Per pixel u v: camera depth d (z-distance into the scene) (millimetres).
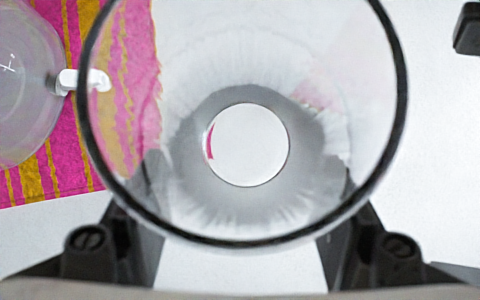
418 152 477
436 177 478
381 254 76
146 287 94
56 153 444
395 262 74
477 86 487
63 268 67
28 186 440
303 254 464
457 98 484
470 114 485
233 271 458
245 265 459
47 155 443
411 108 478
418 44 482
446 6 488
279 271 461
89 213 449
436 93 482
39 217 444
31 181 441
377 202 472
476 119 485
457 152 482
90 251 73
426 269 78
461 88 485
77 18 450
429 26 484
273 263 461
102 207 450
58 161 444
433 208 477
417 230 475
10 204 437
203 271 456
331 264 99
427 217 476
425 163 478
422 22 484
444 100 482
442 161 480
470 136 484
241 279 458
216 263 457
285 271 462
